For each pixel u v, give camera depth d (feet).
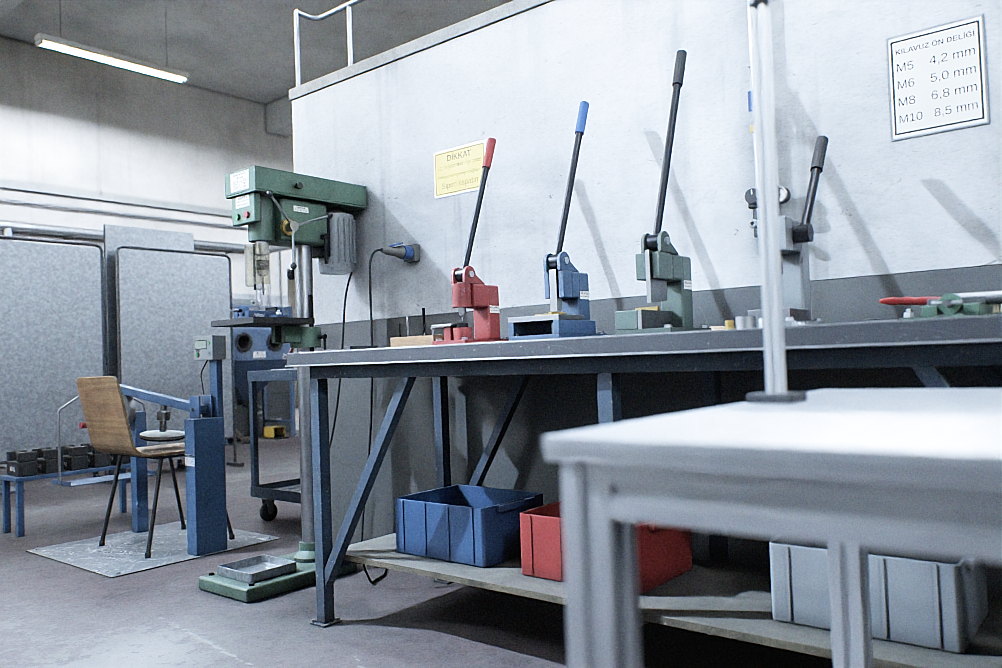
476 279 8.404
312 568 9.905
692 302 7.221
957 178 6.507
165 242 21.094
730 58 7.732
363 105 11.112
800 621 5.621
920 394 3.617
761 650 7.105
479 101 9.763
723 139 7.777
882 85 6.867
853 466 1.801
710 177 7.862
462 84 9.940
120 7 23.560
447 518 7.756
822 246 7.184
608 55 8.602
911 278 6.723
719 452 1.994
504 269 9.514
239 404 29.817
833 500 1.857
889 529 1.781
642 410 8.340
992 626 5.474
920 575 5.138
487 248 9.682
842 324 4.832
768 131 3.455
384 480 10.840
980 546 1.671
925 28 6.656
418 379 10.428
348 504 11.313
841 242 7.080
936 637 5.071
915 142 6.704
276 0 23.477
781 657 6.927
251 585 9.202
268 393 32.159
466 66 9.898
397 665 7.066
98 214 27.273
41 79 26.059
